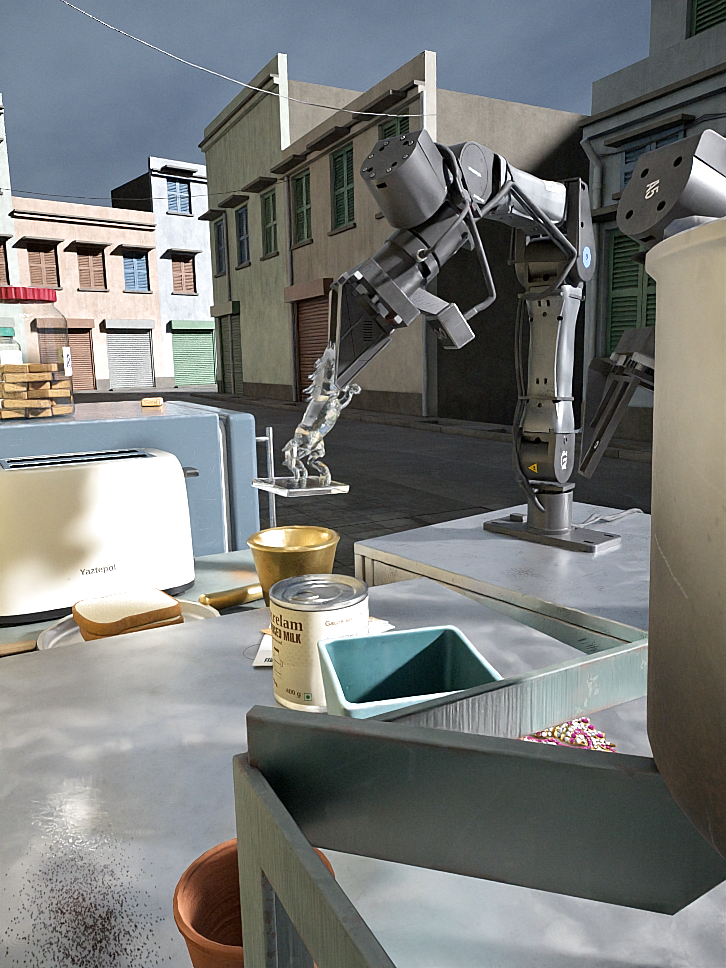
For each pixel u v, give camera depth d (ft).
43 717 1.730
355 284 2.327
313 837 0.526
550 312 3.077
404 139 2.188
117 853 1.246
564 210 2.929
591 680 0.705
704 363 0.335
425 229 2.313
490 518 3.711
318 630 1.684
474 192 2.450
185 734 1.637
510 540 3.266
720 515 0.330
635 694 0.739
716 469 0.331
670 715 0.391
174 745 1.592
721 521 0.330
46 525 2.854
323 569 2.732
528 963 1.003
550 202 2.849
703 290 0.333
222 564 3.686
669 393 0.378
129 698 1.818
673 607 0.381
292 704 1.736
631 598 2.468
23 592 2.849
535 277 3.116
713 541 0.337
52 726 1.687
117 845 1.267
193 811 1.357
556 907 1.103
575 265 2.977
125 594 2.804
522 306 3.098
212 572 3.551
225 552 4.005
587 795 0.459
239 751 1.561
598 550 3.050
